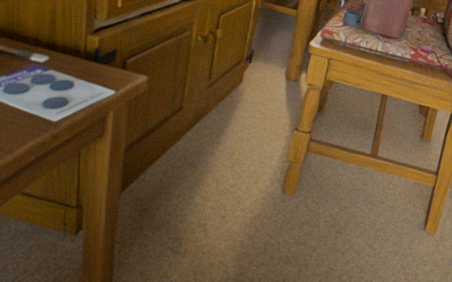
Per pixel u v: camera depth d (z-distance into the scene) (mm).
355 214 1012
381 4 952
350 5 1189
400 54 925
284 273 807
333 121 1404
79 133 514
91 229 614
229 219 894
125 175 875
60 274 683
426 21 1246
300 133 948
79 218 754
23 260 685
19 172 433
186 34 937
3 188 416
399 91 920
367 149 1298
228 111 1289
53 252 716
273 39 1983
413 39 1015
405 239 980
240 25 1263
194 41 988
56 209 739
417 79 896
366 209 1040
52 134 436
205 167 1026
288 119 1339
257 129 1239
